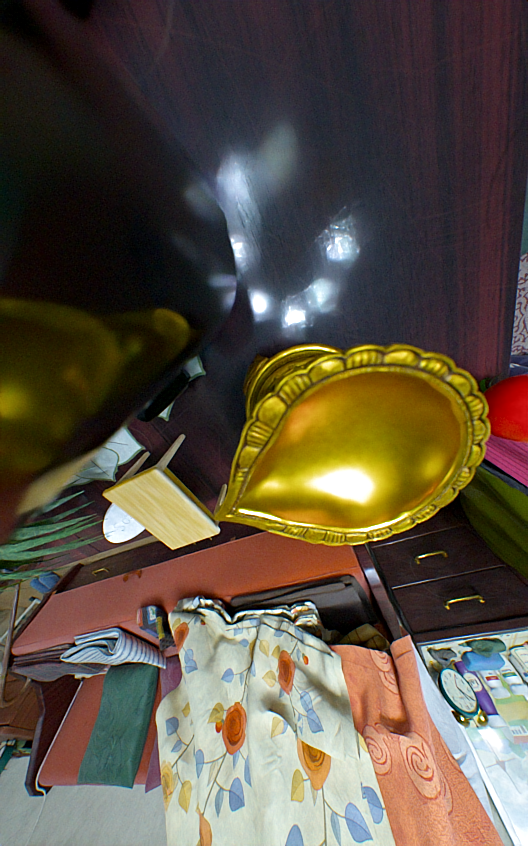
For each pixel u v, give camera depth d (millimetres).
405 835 335
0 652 1713
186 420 207
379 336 170
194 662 572
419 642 622
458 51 105
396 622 678
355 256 145
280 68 108
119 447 222
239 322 165
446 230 138
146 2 99
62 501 149
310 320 164
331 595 636
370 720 426
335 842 339
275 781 394
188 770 473
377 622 758
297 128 117
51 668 924
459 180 127
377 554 870
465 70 108
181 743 514
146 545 1308
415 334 169
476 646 581
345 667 501
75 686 1161
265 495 99
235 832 377
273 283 152
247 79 109
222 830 375
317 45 104
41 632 999
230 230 138
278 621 608
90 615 953
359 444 101
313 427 96
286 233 139
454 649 633
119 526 246
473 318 164
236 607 728
